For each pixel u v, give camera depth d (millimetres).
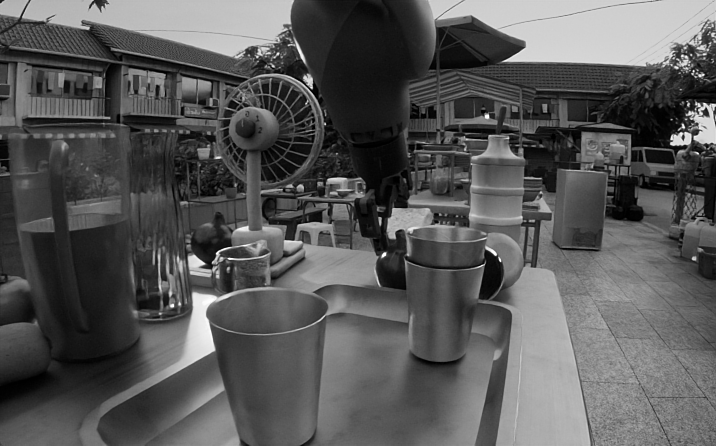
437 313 291
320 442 210
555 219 4043
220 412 234
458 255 280
